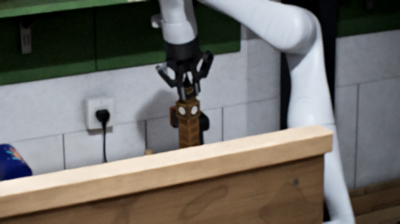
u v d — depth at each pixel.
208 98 3.070
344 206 1.956
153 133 3.014
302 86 2.024
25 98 2.819
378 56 3.317
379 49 3.313
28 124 2.839
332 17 2.955
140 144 3.004
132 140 2.989
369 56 3.301
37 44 2.790
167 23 2.263
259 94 3.145
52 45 2.810
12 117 2.814
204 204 1.106
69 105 2.880
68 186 1.018
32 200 1.004
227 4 2.083
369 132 3.369
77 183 1.022
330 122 1.980
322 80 2.022
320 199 1.175
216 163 1.087
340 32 3.218
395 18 3.304
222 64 3.065
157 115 3.007
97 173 1.038
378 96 3.353
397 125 3.417
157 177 1.060
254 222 1.141
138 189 1.053
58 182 1.016
